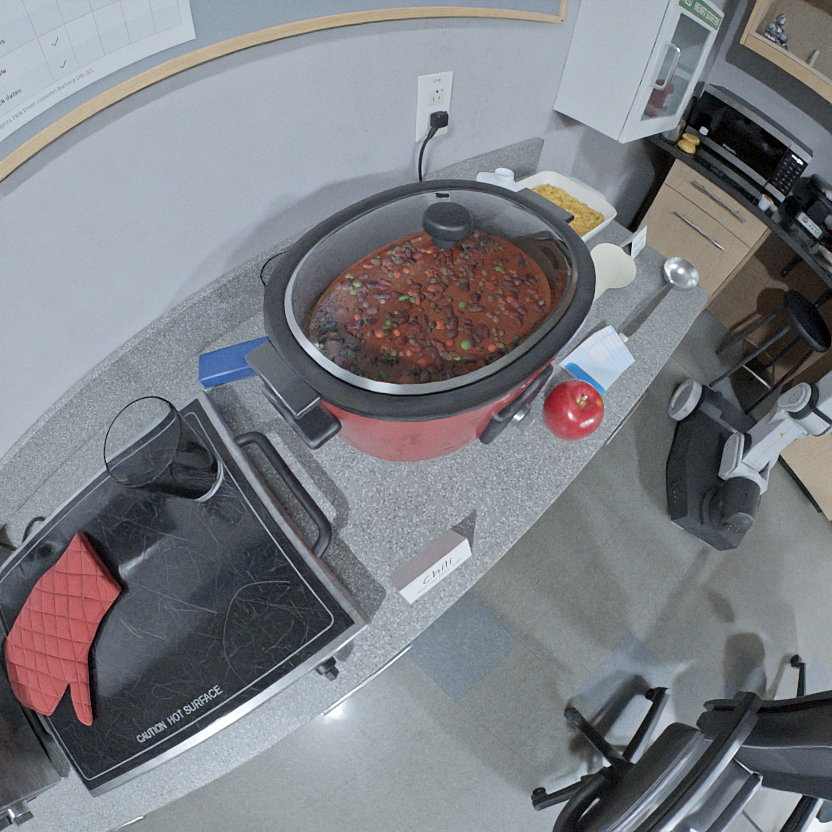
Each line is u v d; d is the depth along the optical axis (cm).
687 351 171.6
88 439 43.6
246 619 32.6
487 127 59.2
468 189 41.4
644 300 61.1
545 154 78.6
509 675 106.7
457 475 45.4
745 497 101.6
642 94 49.3
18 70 9.9
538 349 31.1
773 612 112.3
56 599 28.4
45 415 35.7
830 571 118.2
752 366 171.9
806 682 92.5
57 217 23.9
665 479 140.1
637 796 49.2
